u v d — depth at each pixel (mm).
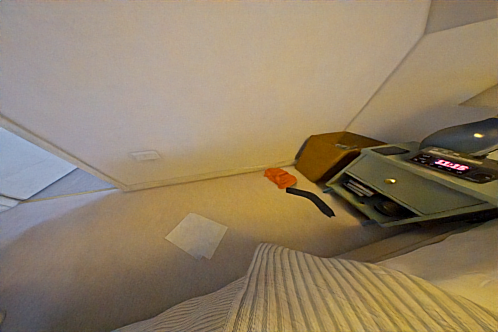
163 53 434
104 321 445
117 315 456
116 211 845
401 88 684
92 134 597
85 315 457
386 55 617
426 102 619
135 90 499
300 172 1166
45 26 341
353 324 125
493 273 187
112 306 475
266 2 396
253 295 169
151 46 414
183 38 417
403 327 119
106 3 334
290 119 806
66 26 348
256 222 756
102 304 480
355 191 785
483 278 182
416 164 463
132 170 847
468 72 506
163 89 518
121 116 563
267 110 713
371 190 707
